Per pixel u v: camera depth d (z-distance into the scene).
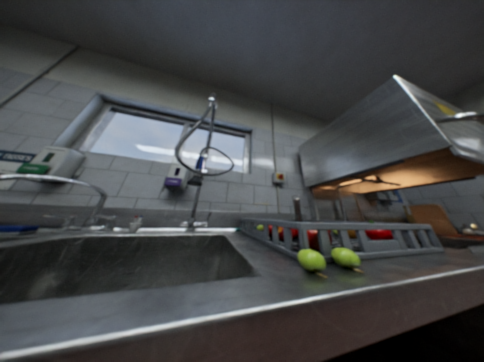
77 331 0.083
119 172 0.719
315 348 0.108
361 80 1.162
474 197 1.090
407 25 0.828
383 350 0.440
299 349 0.105
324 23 0.829
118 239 0.476
